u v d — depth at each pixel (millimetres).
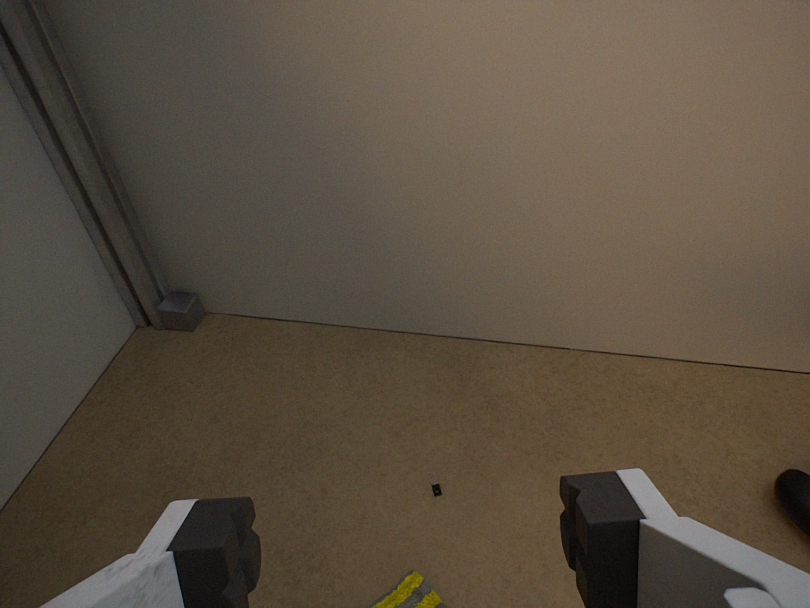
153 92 552
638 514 93
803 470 548
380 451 589
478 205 568
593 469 561
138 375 683
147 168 616
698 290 587
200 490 567
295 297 707
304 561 510
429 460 578
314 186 590
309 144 558
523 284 625
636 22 433
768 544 499
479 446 587
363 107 521
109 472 587
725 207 520
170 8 493
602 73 462
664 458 566
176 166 606
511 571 494
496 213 570
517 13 444
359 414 624
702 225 536
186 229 665
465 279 636
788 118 458
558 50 457
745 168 492
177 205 643
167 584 92
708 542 84
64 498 568
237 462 588
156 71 536
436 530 524
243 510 105
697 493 537
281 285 698
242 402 645
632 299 610
